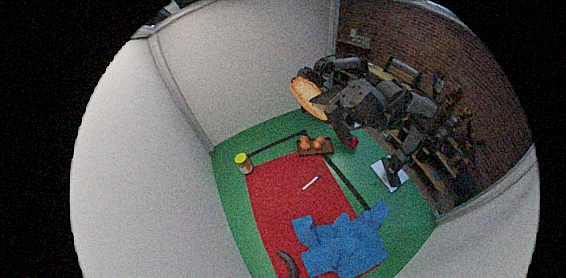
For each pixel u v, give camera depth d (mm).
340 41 1737
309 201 646
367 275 511
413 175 1721
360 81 222
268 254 552
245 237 584
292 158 745
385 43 1241
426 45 687
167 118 320
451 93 892
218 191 675
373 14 818
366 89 206
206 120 637
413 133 413
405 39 887
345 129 335
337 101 307
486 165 858
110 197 70
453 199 1551
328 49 578
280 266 533
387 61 1404
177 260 196
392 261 527
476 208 305
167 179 271
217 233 450
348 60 451
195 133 615
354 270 488
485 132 682
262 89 680
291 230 594
